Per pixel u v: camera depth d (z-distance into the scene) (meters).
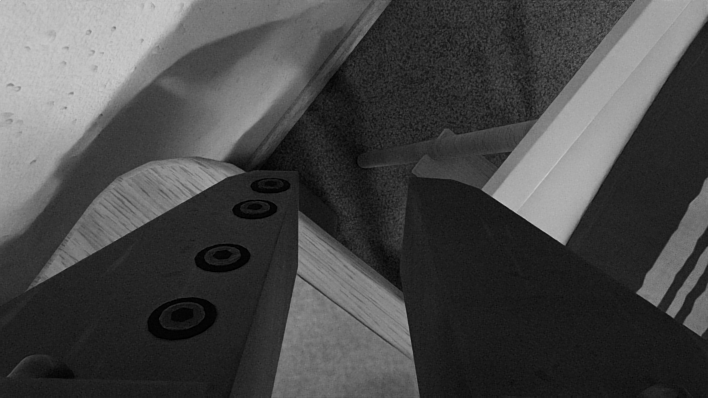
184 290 0.066
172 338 0.057
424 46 0.989
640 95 0.265
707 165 0.268
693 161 0.268
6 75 0.199
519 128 0.532
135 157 0.391
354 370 0.295
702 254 0.274
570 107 0.248
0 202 0.262
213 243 0.078
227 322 0.060
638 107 0.266
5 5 0.174
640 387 0.053
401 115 1.006
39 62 0.212
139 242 0.078
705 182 0.269
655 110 0.264
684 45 0.262
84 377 0.051
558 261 0.078
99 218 0.287
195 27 0.322
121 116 0.318
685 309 0.278
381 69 0.995
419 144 0.755
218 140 0.596
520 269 0.075
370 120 1.008
